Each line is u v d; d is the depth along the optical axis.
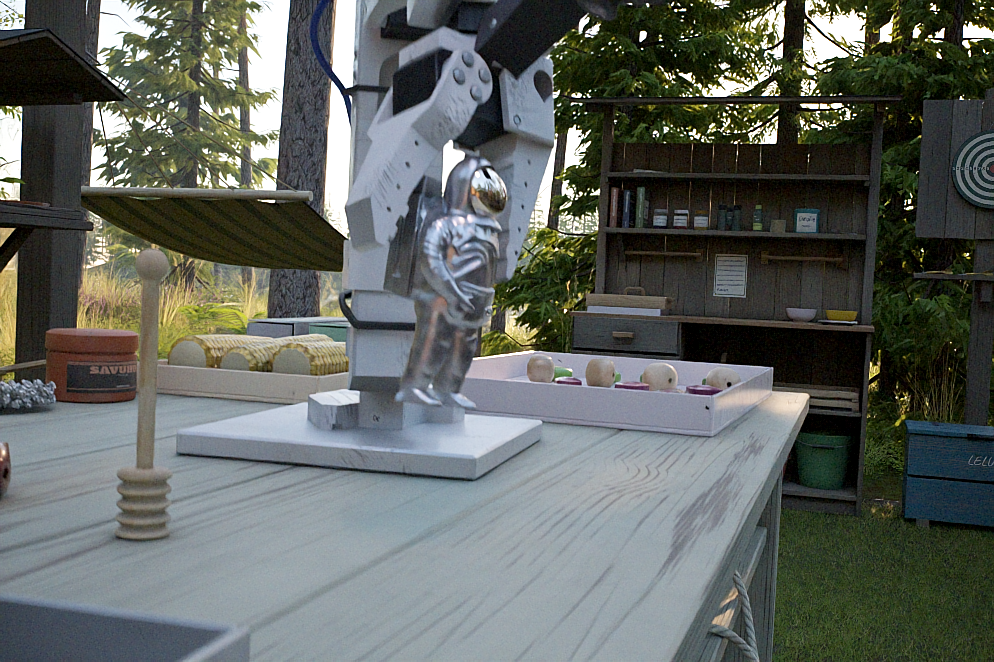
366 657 0.300
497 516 0.491
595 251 8.403
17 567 0.373
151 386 0.420
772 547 1.194
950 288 6.438
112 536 0.422
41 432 0.674
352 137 0.635
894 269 6.972
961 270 6.087
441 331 0.421
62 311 2.633
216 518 0.461
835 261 4.987
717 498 0.560
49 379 0.832
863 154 4.989
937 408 6.310
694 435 0.804
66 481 0.525
